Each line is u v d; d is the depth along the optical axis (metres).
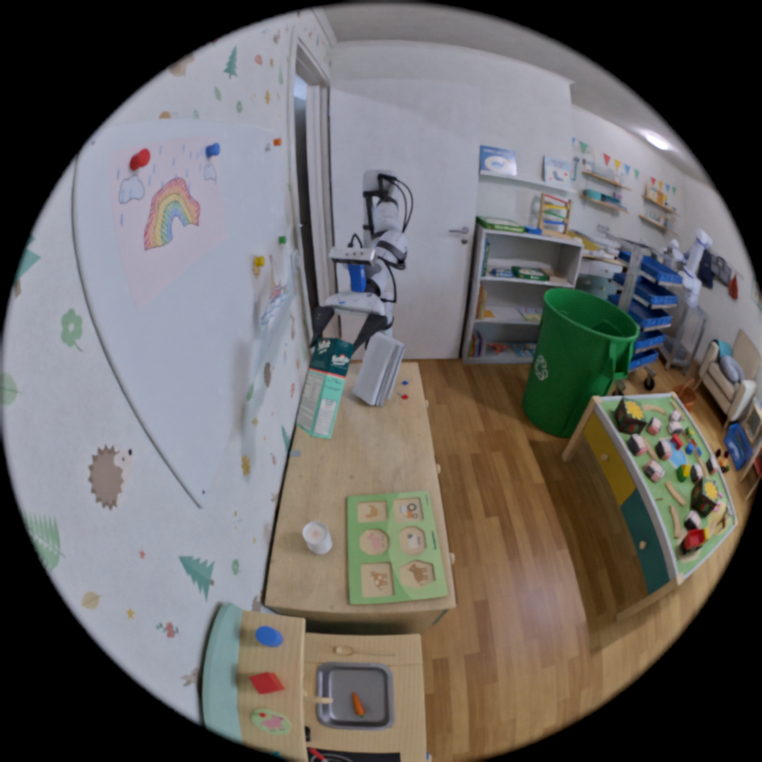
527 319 2.232
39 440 0.137
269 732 0.233
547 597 1.092
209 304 0.471
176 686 0.188
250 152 0.536
